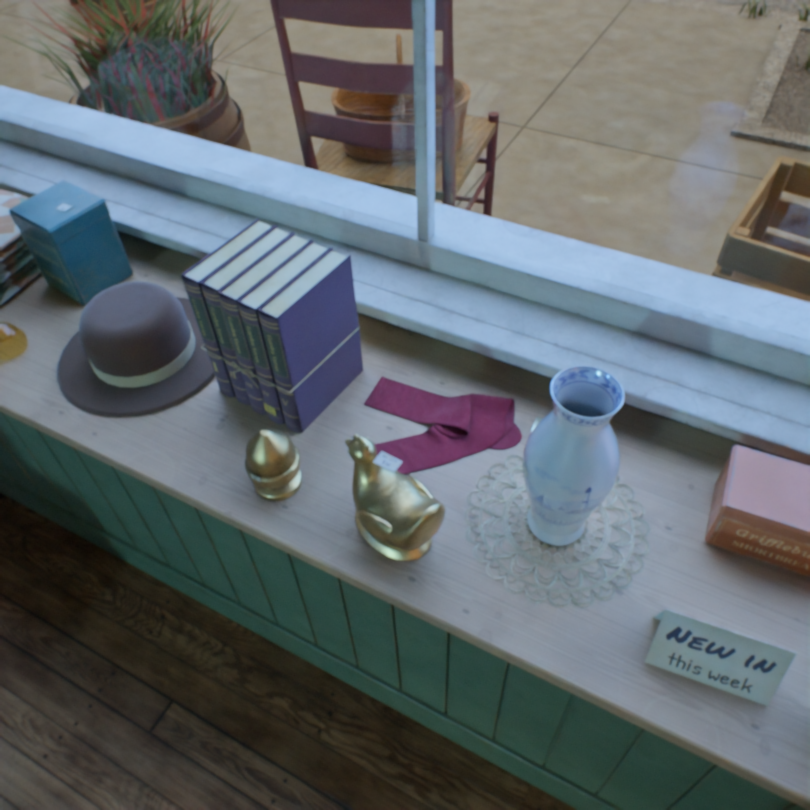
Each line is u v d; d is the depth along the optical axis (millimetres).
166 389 1169
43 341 1266
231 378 1115
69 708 1325
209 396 1164
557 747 1050
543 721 1006
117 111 2019
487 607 903
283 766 1247
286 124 2818
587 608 898
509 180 2492
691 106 2811
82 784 1238
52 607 1463
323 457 1072
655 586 915
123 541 1447
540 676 861
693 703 817
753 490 901
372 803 1204
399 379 1176
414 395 1147
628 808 1083
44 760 1266
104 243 1299
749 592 906
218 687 1342
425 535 876
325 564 953
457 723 1191
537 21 3431
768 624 877
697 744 788
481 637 877
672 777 921
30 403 1166
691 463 1043
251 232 1063
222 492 1035
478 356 1206
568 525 905
